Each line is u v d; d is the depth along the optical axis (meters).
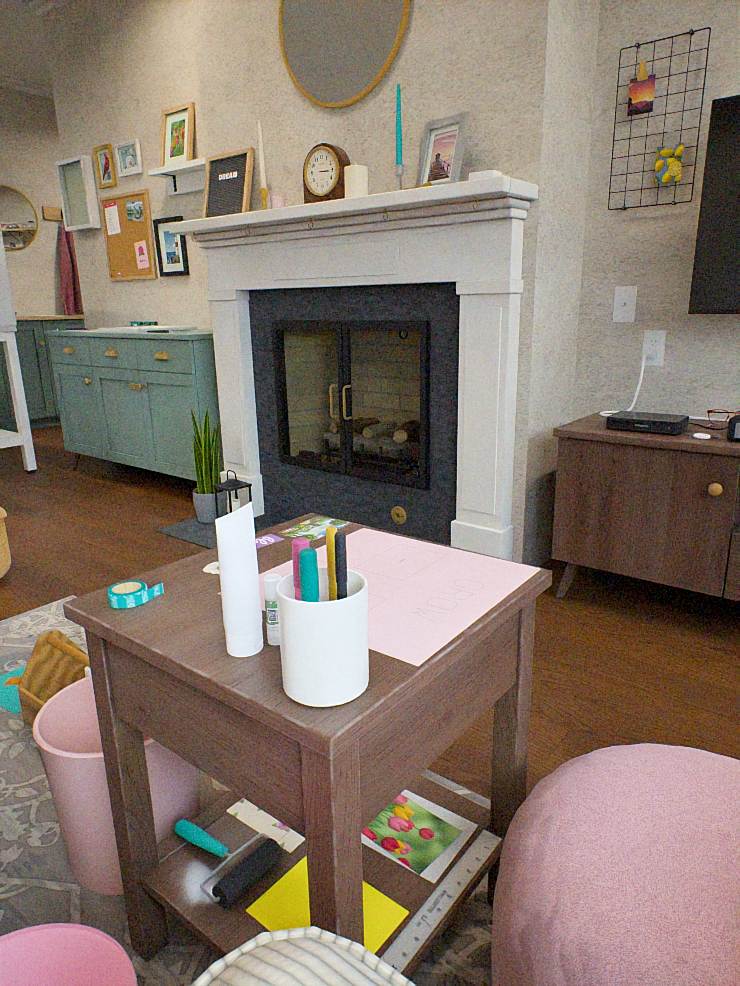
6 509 3.165
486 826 0.998
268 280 2.581
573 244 2.170
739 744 1.415
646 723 1.489
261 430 2.895
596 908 0.641
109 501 3.265
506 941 0.710
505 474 2.144
